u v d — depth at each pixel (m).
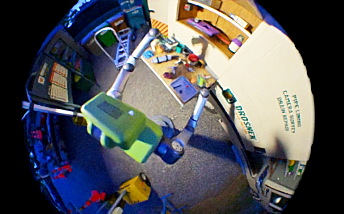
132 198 1.146
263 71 0.295
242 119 0.758
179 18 0.585
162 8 0.624
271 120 0.391
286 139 0.248
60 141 1.395
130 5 1.032
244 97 0.588
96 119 0.165
